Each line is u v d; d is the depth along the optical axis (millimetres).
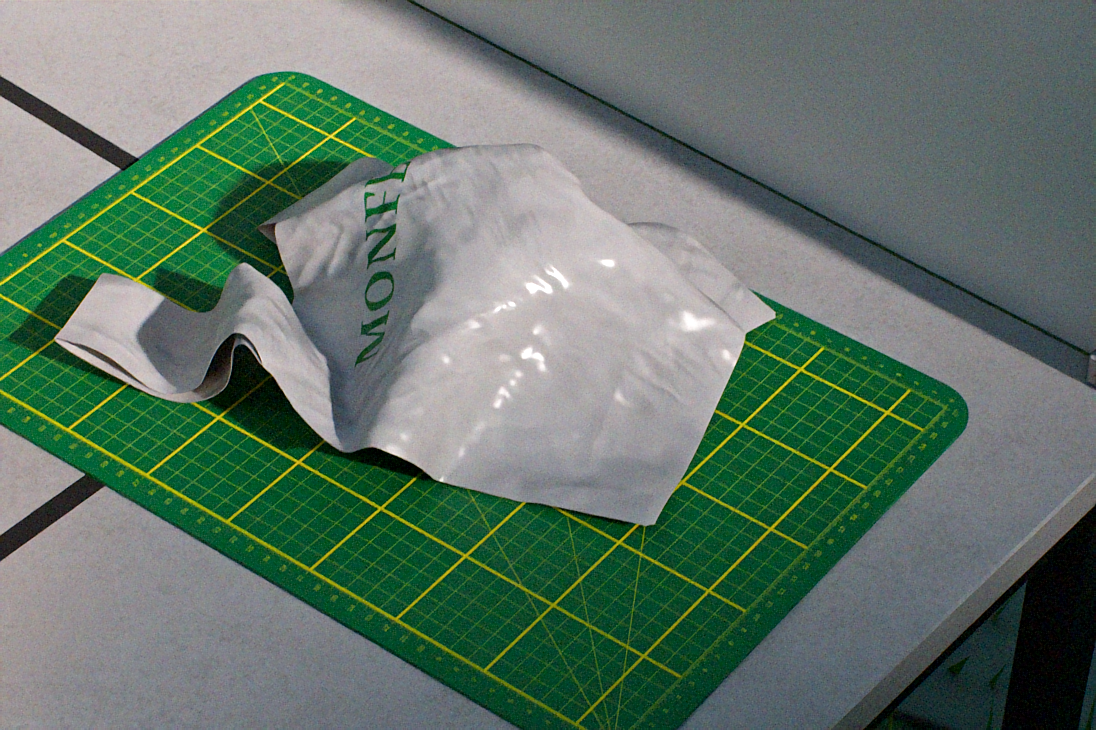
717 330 1403
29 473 1379
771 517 1362
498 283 1382
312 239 1452
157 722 1268
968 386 1436
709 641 1304
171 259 1491
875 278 1495
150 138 1568
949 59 1414
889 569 1343
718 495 1372
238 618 1313
